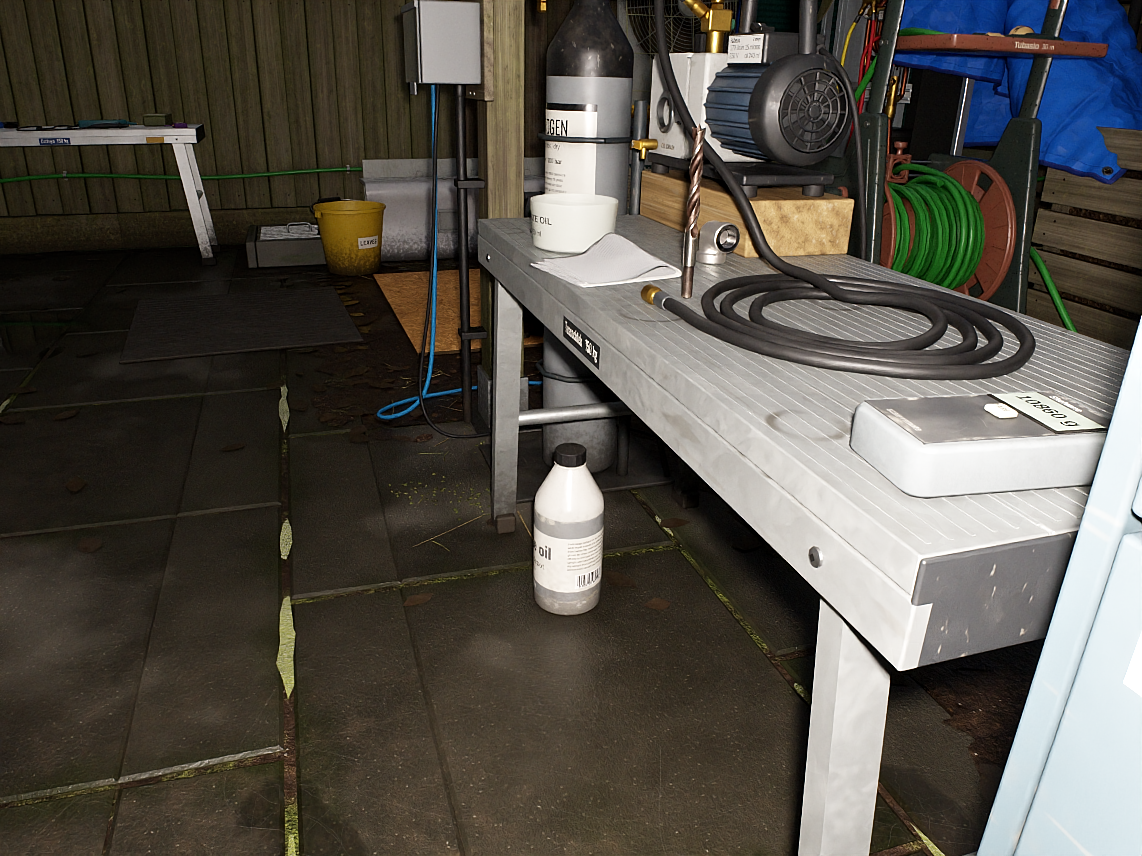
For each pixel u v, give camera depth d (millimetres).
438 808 854
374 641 1106
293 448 1661
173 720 958
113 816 833
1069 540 392
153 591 1196
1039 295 2169
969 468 415
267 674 1038
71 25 3106
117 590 1195
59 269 3096
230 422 1775
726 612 1182
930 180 1971
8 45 3070
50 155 3244
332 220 2965
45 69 3136
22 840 798
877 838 828
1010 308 1957
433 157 1540
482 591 1217
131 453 1625
